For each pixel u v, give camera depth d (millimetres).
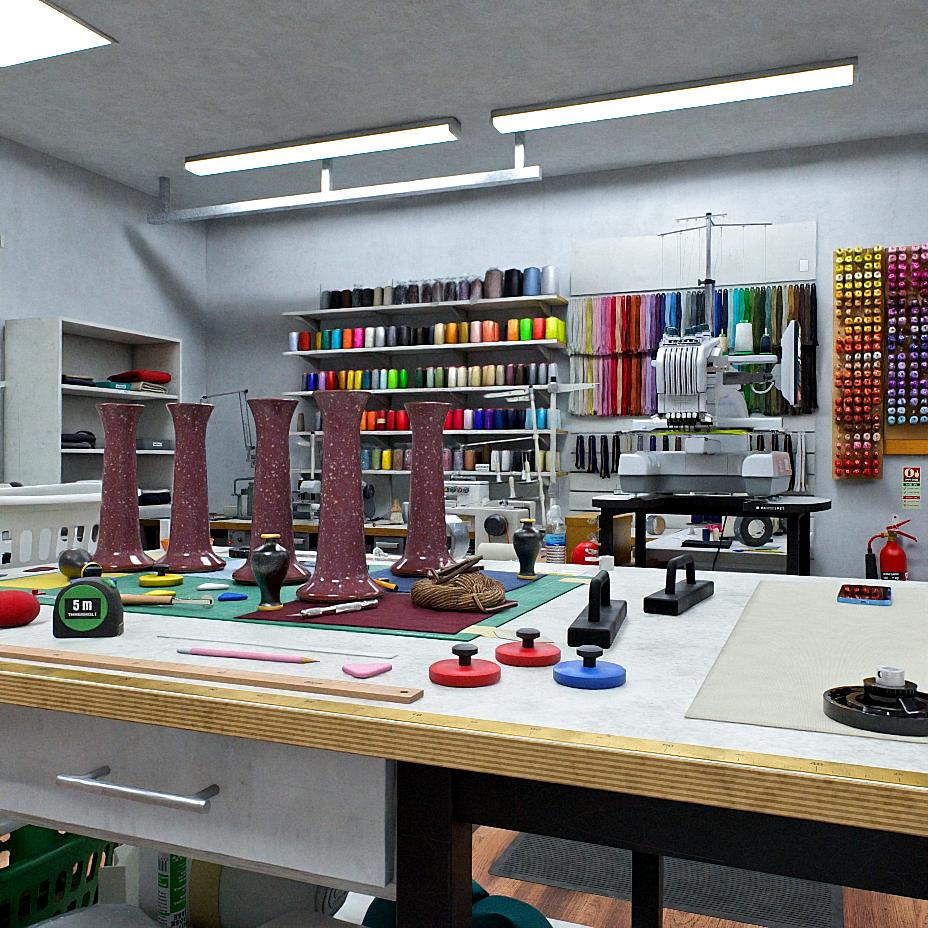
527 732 677
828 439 4433
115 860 1604
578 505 4889
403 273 5305
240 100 3936
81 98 3923
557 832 702
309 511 4907
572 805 697
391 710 735
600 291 4843
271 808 797
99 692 817
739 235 4574
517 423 4890
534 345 4821
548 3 3086
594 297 4790
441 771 728
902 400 4242
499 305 4942
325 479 1283
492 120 4017
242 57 3514
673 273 4698
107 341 5002
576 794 696
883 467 4341
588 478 4868
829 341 4431
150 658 925
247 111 4060
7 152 4418
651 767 629
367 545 5394
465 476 4780
